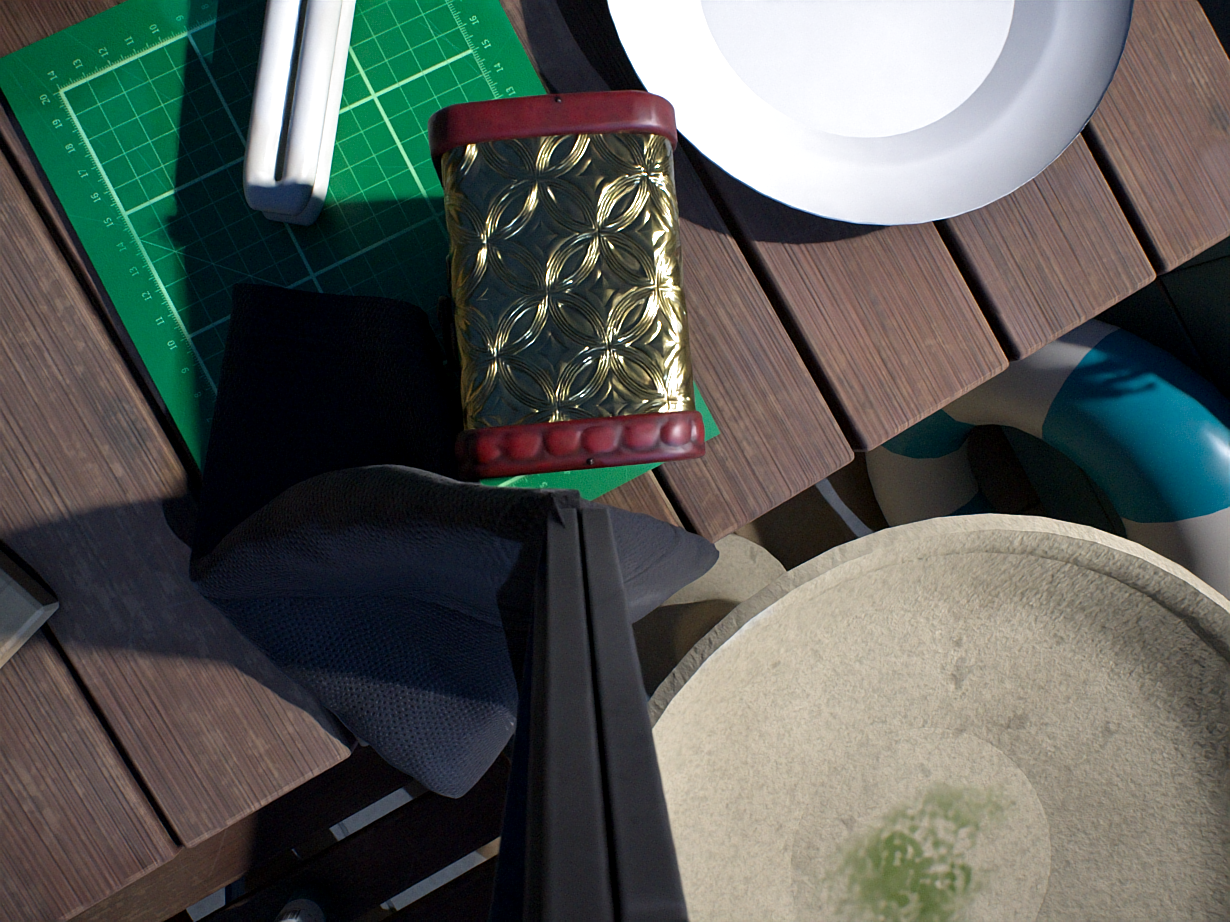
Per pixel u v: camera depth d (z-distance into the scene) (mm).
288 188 239
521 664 244
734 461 276
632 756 66
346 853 525
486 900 532
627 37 254
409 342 245
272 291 255
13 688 257
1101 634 404
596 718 83
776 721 404
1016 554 375
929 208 262
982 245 283
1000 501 1052
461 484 147
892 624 404
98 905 512
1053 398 665
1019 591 396
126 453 260
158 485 261
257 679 263
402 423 250
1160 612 383
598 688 78
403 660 252
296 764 264
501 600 206
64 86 256
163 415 270
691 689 353
